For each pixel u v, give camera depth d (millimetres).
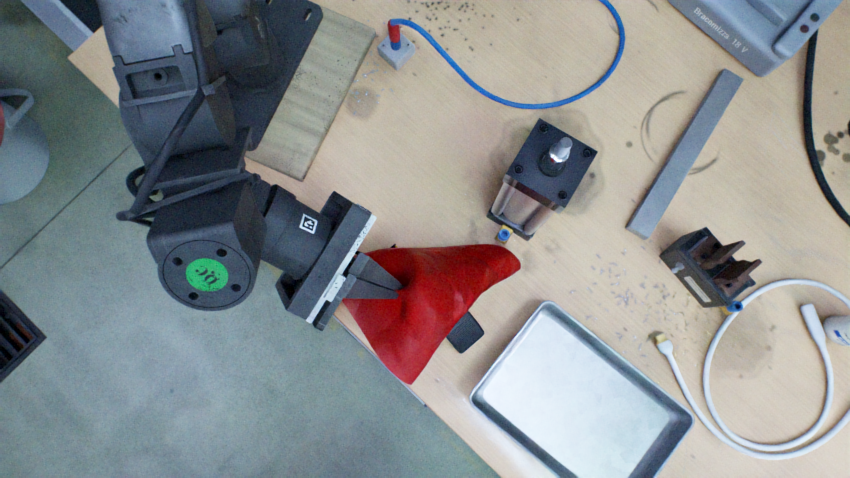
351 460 1484
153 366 1515
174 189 412
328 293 475
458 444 1491
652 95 702
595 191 685
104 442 1488
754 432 647
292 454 1486
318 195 682
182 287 389
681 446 644
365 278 498
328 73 687
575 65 707
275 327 1531
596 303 666
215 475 1478
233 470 1480
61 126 1606
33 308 1535
